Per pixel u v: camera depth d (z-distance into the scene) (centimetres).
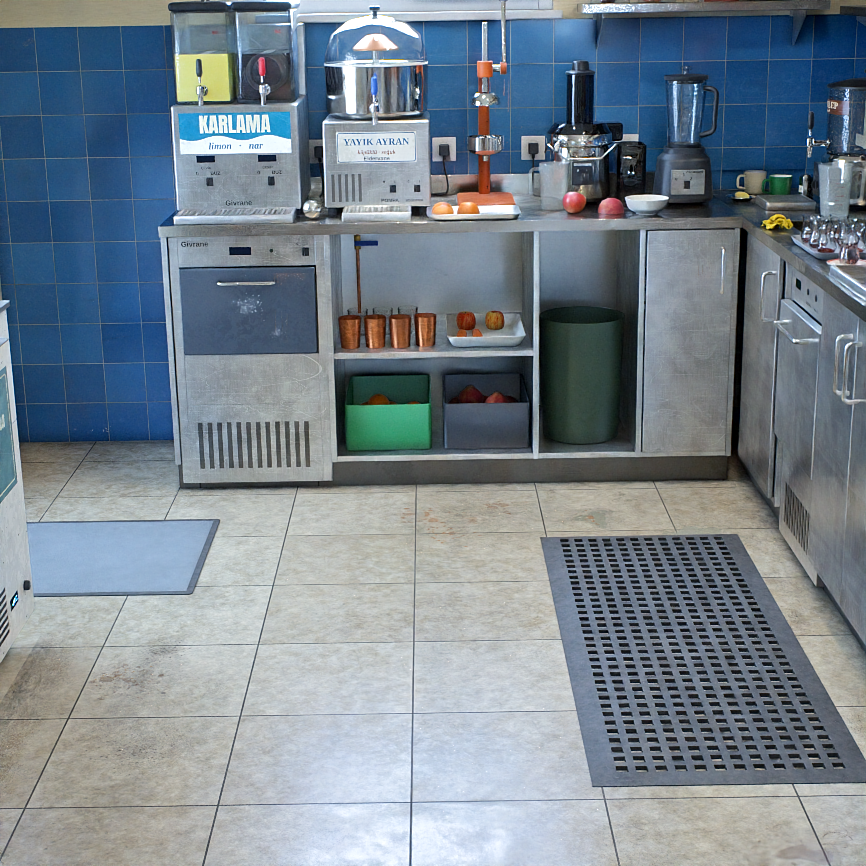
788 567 436.7
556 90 532.7
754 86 532.5
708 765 325.6
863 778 320.4
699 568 434.4
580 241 547.2
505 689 364.3
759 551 449.3
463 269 549.9
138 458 547.9
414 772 326.7
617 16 526.4
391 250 547.9
